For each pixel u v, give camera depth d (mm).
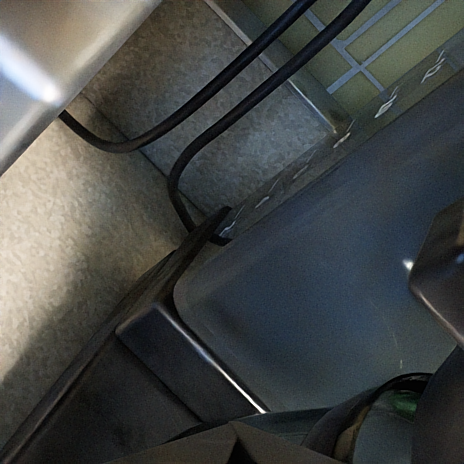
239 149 528
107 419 397
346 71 502
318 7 486
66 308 466
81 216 501
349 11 375
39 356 443
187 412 427
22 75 273
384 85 498
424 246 203
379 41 484
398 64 488
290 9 386
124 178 536
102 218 510
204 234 441
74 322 465
